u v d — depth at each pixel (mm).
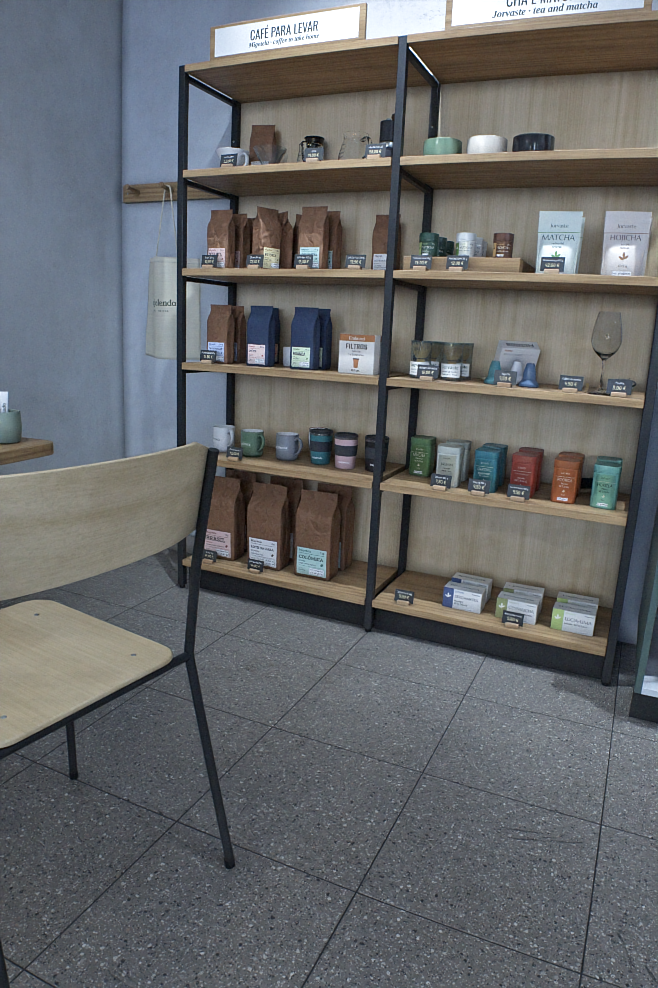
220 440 2546
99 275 2760
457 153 2016
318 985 1032
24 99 2299
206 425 2850
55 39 2370
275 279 2337
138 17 2609
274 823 1389
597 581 2302
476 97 2154
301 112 2403
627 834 1392
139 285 2853
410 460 2318
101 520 884
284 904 1186
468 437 2390
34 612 1264
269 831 1365
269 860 1288
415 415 2428
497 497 2061
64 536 844
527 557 2386
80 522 856
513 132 2131
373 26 2252
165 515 999
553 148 1920
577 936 1138
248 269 2223
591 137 2042
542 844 1359
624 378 2143
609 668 1995
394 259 2026
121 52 2667
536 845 1355
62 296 2601
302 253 2208
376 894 1218
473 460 2398
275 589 2479
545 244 1915
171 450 958
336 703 1860
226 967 1054
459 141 2011
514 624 2102
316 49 1985
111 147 2707
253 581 2512
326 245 2213
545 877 1271
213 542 2588
